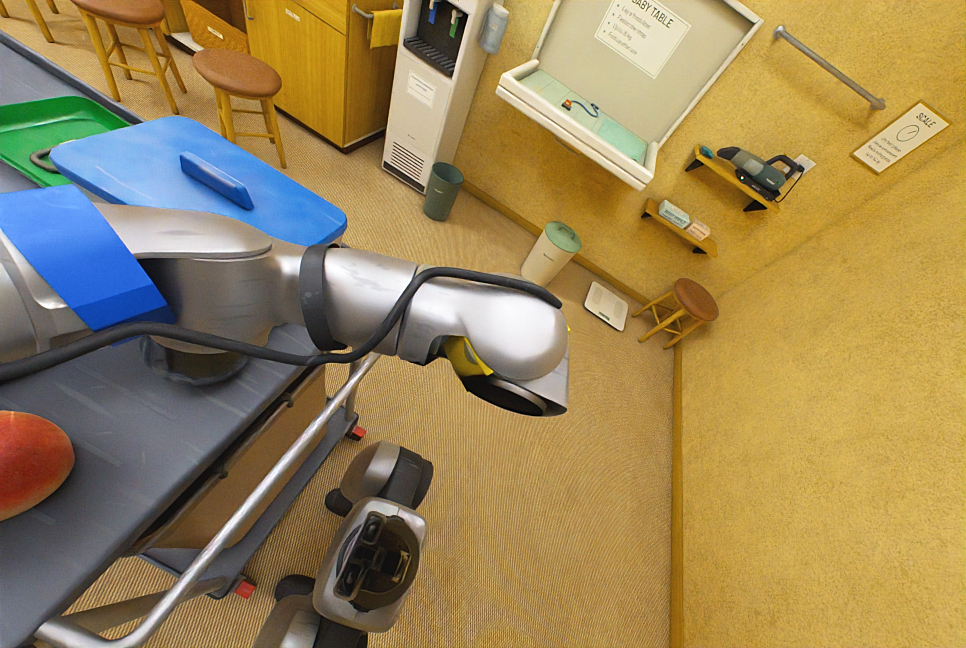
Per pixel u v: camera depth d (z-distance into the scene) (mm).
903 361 1064
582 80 1602
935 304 1072
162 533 407
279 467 344
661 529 1448
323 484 1059
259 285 183
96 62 1603
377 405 1256
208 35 1766
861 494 975
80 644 243
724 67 1365
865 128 1366
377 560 339
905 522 868
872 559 883
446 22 1473
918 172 1376
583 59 1547
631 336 2099
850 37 1225
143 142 347
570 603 1154
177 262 154
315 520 1003
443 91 1567
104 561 266
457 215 2064
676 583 1310
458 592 1046
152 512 290
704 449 1552
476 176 2158
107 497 281
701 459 1536
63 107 443
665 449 1704
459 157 2113
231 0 1876
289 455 353
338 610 367
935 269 1127
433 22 1460
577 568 1225
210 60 1327
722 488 1366
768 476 1233
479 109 1875
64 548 258
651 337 2177
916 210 1296
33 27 1568
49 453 246
